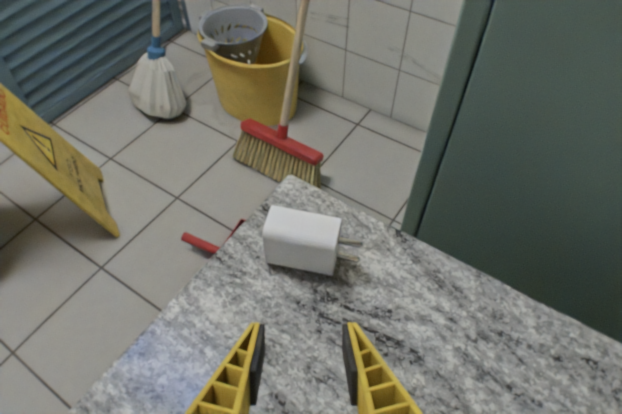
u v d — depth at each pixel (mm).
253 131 1433
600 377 277
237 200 1443
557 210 347
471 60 307
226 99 1615
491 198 377
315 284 318
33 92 1567
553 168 324
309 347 292
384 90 1585
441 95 339
